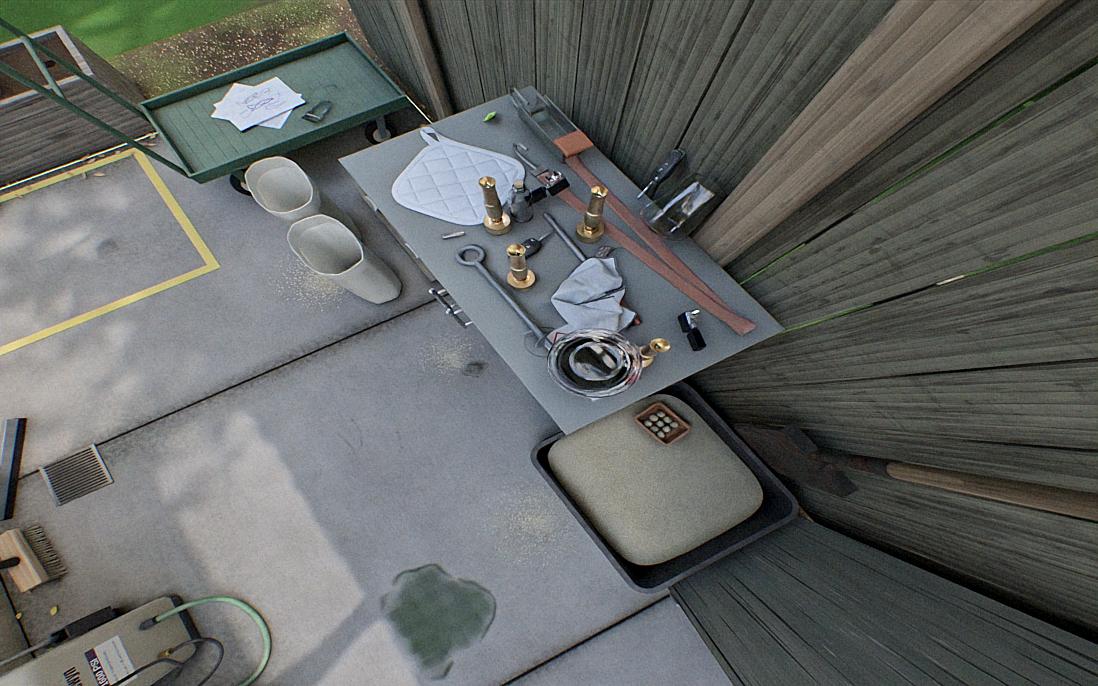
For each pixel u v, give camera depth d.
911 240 0.415
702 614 0.908
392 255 1.488
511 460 1.295
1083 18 0.243
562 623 1.175
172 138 1.383
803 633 0.735
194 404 1.361
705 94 0.508
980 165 0.330
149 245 1.510
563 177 0.616
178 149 1.371
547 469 1.125
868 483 0.806
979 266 0.380
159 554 1.235
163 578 1.217
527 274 0.570
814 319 0.613
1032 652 0.538
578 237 0.631
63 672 0.894
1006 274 0.367
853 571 0.825
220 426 1.333
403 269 1.473
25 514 1.269
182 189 1.572
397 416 1.335
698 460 1.136
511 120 0.699
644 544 1.081
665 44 0.497
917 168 0.367
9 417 1.349
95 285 1.471
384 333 1.410
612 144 0.734
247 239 1.512
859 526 0.975
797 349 0.699
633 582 0.988
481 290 0.618
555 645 1.161
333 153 1.607
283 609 1.192
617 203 0.653
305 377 1.373
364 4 1.366
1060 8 0.247
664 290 0.614
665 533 1.088
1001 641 0.569
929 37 0.264
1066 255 0.324
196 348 1.404
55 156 1.571
